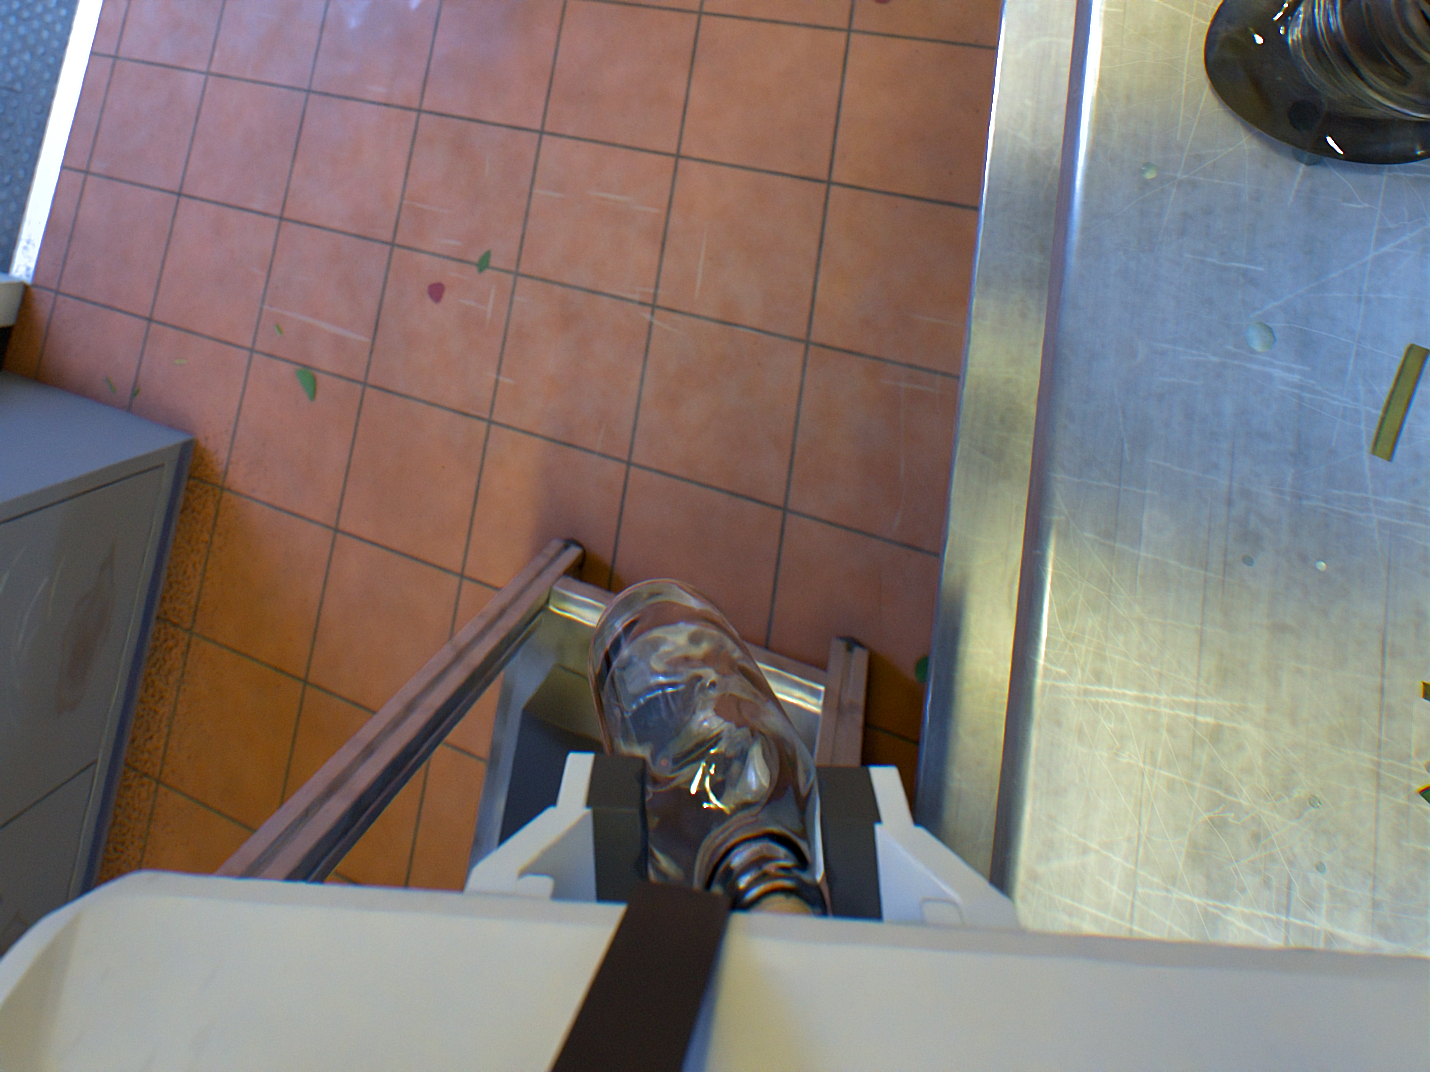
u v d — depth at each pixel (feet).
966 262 3.736
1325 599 1.029
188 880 0.468
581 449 4.078
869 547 3.652
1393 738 0.990
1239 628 1.048
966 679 2.921
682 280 4.080
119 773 4.466
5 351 5.173
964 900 0.462
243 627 4.420
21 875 3.954
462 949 0.419
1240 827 1.015
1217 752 1.033
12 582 3.743
